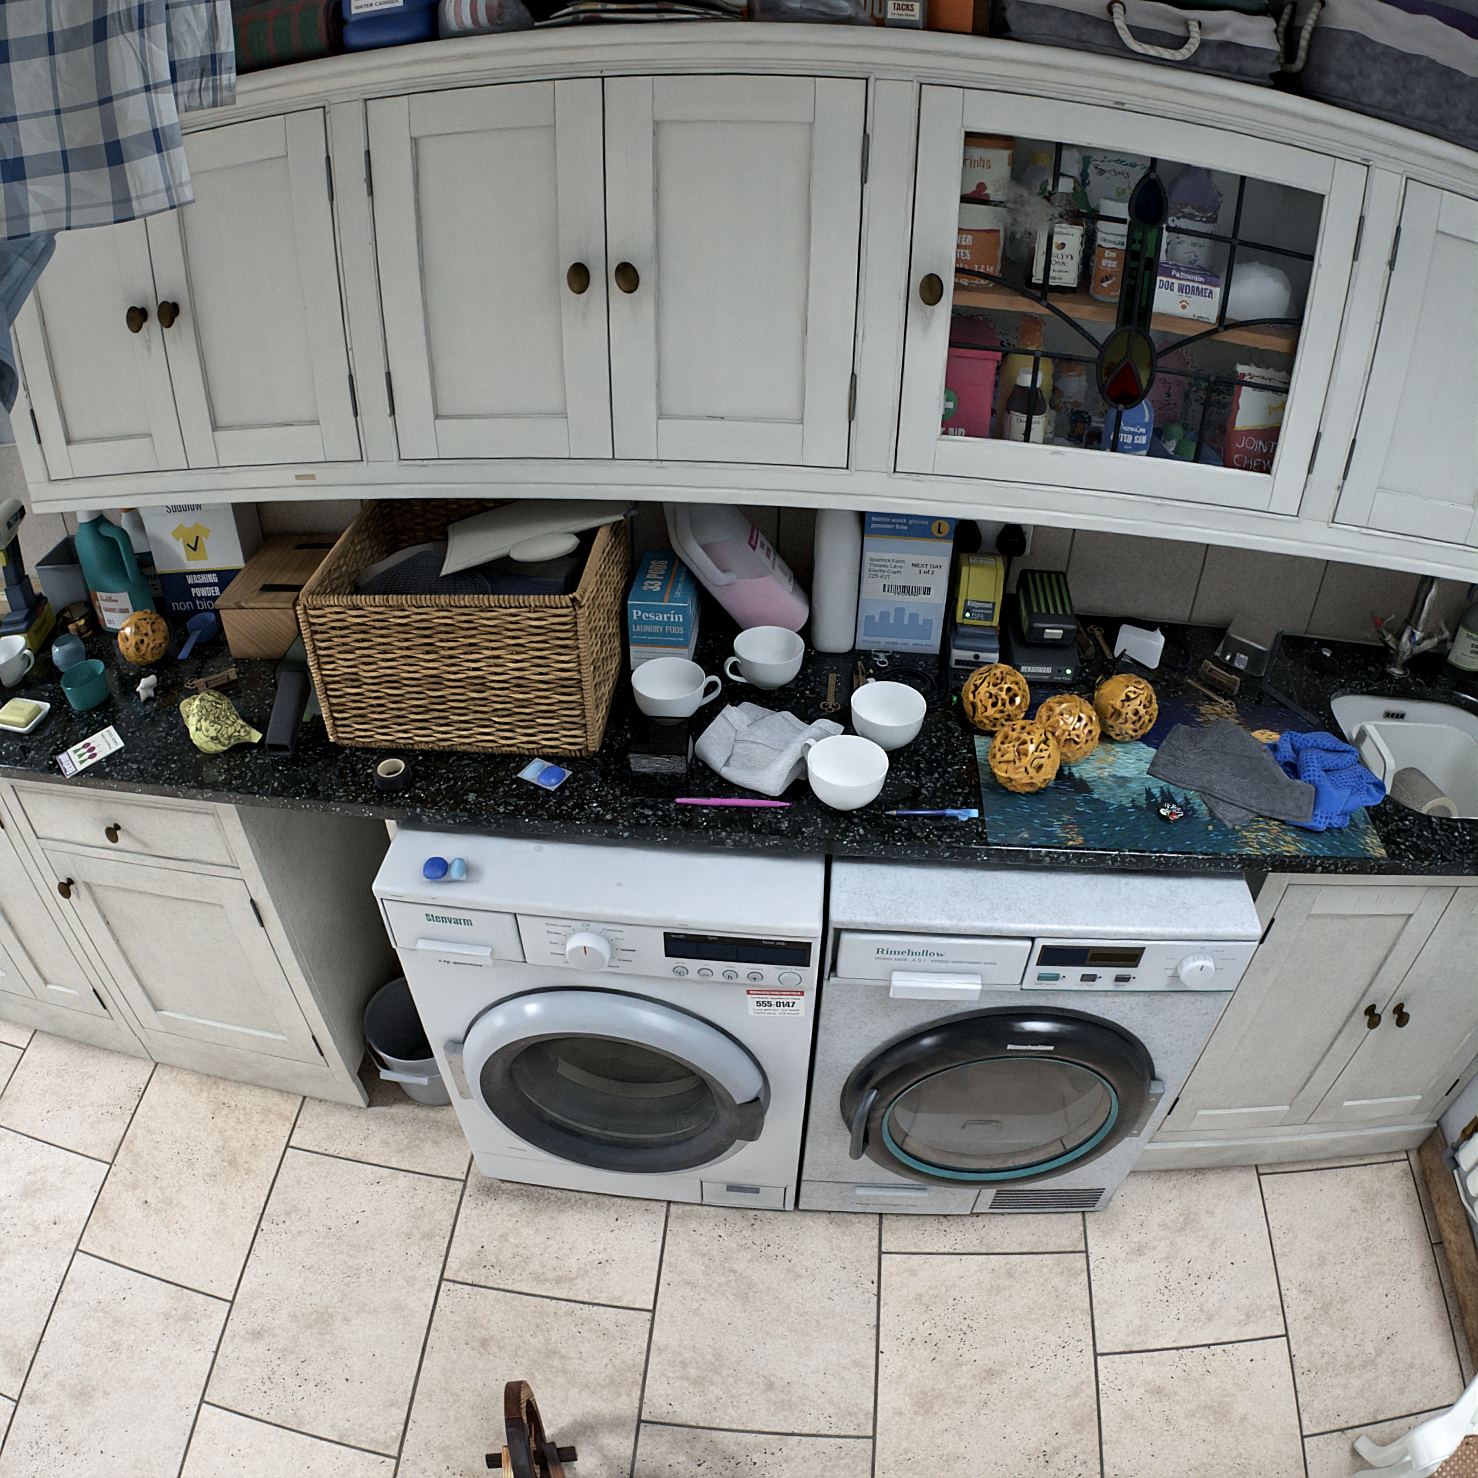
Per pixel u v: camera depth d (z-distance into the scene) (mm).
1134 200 1087
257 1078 1971
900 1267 1749
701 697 1505
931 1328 1647
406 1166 1880
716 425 1319
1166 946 1311
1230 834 1357
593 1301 1682
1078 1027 1400
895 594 1629
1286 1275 1666
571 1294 1690
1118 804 1406
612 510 1460
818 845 1357
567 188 1130
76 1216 1667
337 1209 1784
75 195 359
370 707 1426
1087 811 1394
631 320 1236
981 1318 1658
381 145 1094
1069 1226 1803
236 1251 1677
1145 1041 1452
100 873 1603
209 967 1743
